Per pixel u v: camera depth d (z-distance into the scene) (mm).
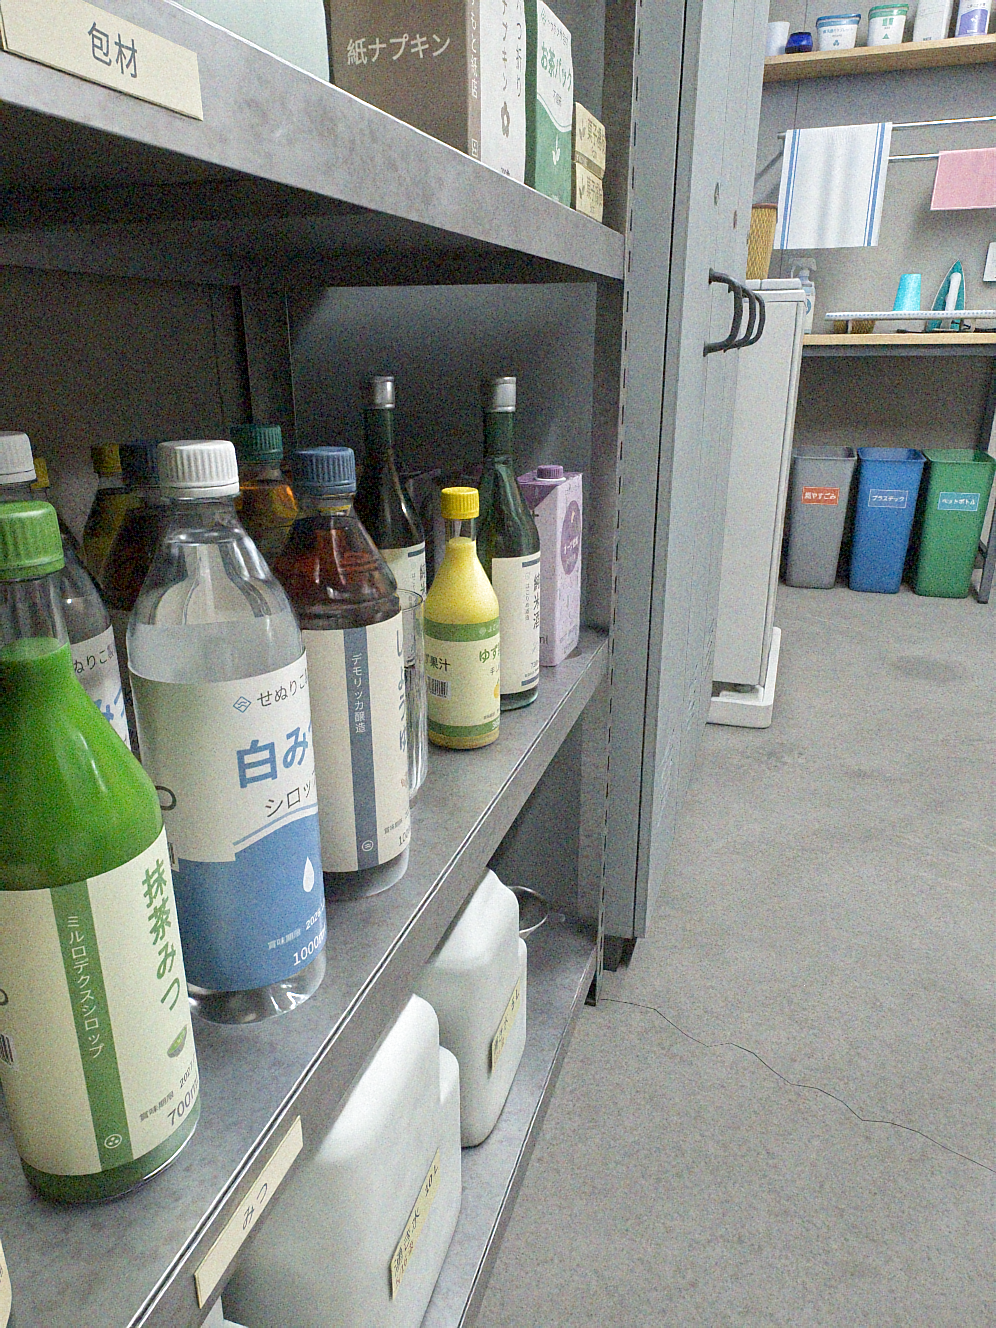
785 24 3092
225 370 1089
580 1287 888
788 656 2613
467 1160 902
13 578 308
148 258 921
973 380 3385
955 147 3183
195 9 325
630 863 1255
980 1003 1261
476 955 846
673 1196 980
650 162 976
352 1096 622
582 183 824
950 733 2108
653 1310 868
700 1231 942
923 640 2747
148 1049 365
